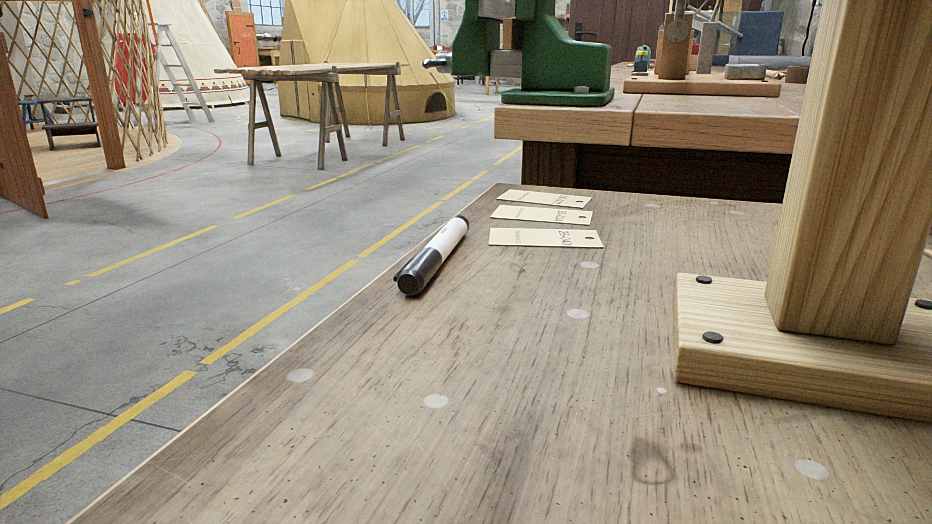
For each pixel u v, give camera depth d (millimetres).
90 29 4322
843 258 262
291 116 8168
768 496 206
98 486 1336
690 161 712
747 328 285
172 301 2293
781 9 2879
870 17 230
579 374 282
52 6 10062
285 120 7769
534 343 312
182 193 3956
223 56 9639
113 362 1856
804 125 275
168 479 213
